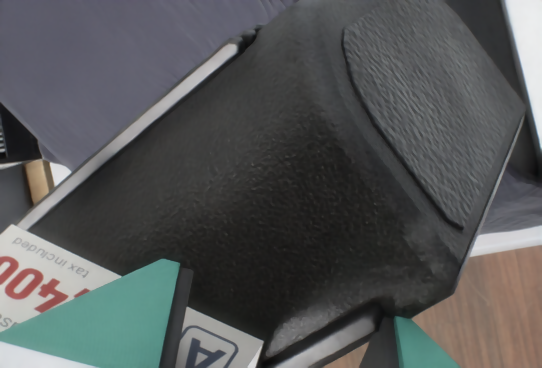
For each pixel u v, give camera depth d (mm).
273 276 132
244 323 137
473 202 138
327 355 129
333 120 123
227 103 136
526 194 544
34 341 100
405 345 120
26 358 92
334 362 1874
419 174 128
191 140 139
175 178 139
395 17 158
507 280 1622
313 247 128
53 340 101
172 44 520
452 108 155
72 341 102
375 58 140
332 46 132
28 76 583
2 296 130
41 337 101
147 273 119
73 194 156
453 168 140
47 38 549
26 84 589
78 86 575
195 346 130
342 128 123
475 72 177
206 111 139
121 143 147
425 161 133
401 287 125
